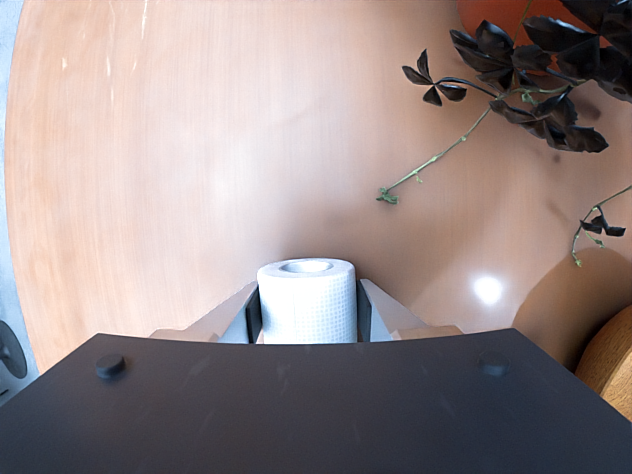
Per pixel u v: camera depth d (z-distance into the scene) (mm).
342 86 140
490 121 134
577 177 131
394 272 150
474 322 149
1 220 1440
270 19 138
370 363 51
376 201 146
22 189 172
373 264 151
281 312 114
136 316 172
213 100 148
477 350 52
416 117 138
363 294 123
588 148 71
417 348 55
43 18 151
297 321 112
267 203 152
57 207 169
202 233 158
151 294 168
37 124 163
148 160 156
